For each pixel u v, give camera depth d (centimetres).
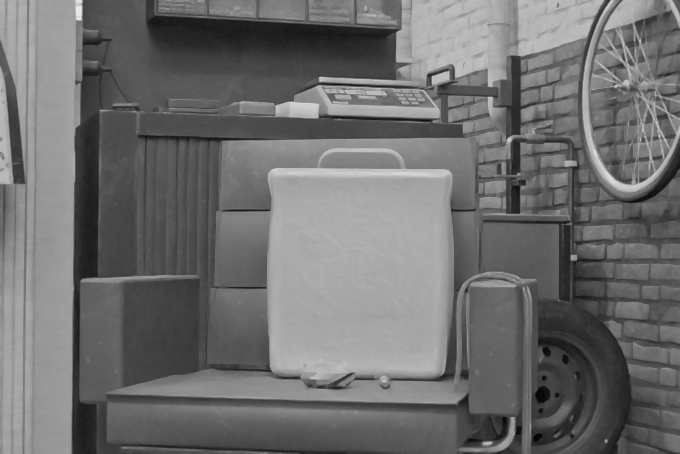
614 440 415.1
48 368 274.6
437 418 182.5
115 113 279.6
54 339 275.0
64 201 276.1
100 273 278.1
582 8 463.6
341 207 214.2
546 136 463.2
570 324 409.9
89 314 201.5
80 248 306.2
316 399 185.4
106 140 278.9
